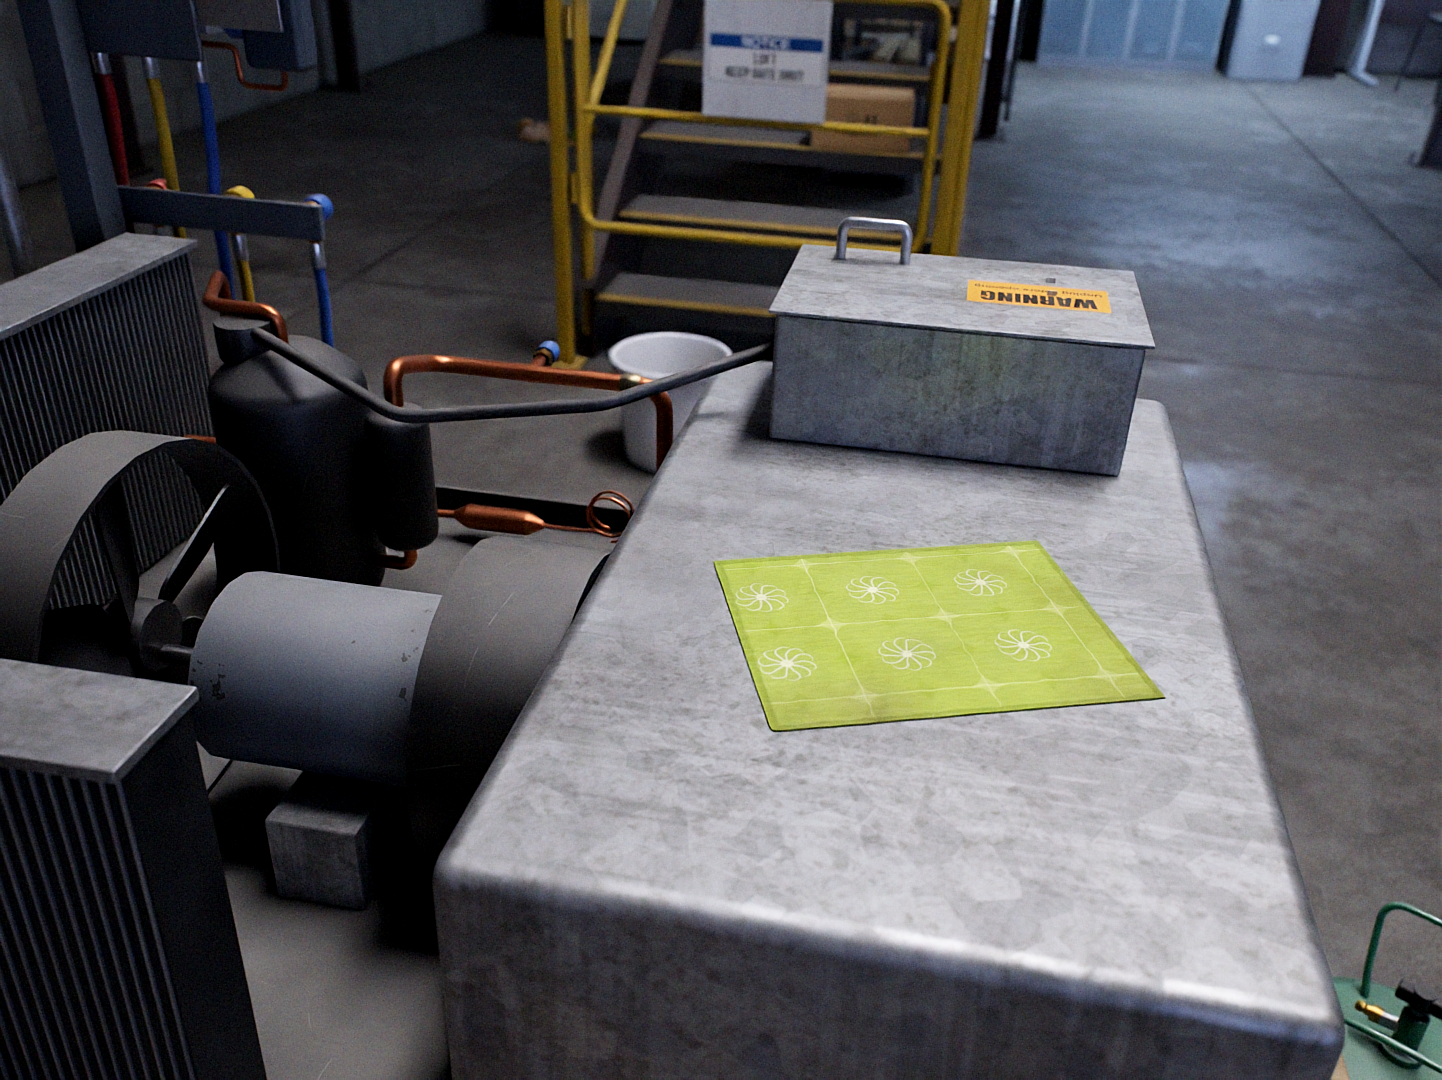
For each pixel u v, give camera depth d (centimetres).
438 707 69.6
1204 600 73.5
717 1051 54.2
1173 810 57.2
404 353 373.6
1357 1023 110.1
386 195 531.9
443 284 431.5
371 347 376.8
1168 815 56.9
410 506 104.3
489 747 69.2
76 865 55.0
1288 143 689.2
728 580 73.3
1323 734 225.8
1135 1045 49.2
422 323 396.8
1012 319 86.0
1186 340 406.8
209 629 76.9
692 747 59.9
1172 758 60.5
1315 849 199.6
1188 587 74.7
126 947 56.8
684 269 456.6
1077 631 69.8
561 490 299.1
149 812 53.9
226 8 113.8
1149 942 50.2
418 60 837.7
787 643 67.7
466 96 733.8
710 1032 53.7
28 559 70.8
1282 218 547.2
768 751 59.8
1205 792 58.4
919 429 88.6
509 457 313.9
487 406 91.3
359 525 106.3
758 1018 52.7
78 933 57.1
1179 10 881.0
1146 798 57.9
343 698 75.0
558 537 123.0
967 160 330.8
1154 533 80.5
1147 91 826.7
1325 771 216.6
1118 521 81.8
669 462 87.5
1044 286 92.5
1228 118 749.8
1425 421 353.6
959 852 54.3
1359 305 443.7
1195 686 65.8
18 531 71.7
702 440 90.7
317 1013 73.0
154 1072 61.2
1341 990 125.7
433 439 321.6
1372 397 368.2
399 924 79.0
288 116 663.9
